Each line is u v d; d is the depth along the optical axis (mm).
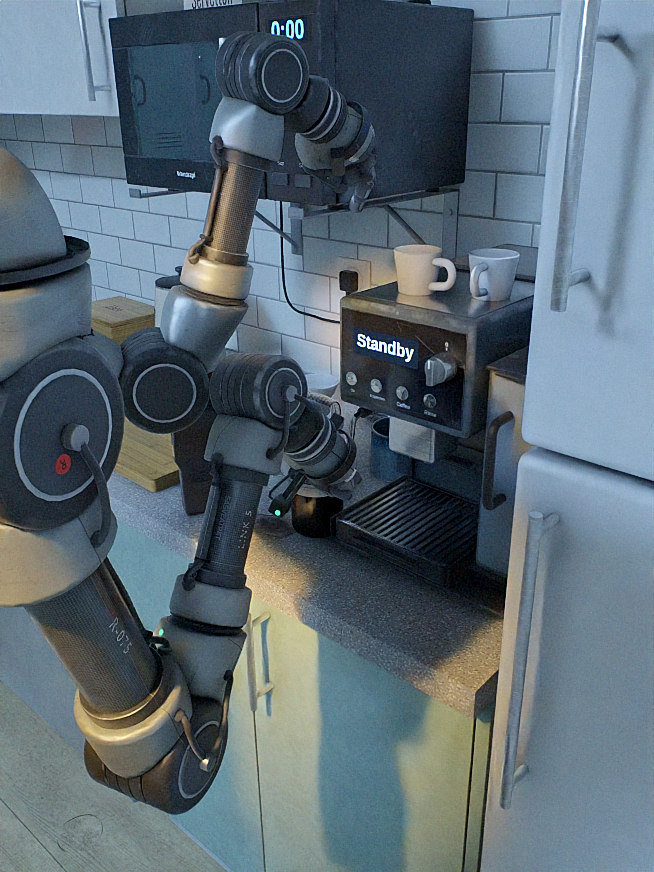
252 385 738
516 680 732
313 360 1737
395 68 1118
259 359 755
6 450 429
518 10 1195
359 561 1067
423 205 1419
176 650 721
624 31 535
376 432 1260
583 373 636
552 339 645
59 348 453
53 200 2240
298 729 1171
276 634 1129
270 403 747
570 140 539
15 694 2143
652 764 713
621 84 547
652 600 660
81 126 2038
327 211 1141
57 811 1795
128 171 1350
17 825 1763
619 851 772
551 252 621
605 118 562
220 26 1104
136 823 1763
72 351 462
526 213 1291
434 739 968
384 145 1145
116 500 1239
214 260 841
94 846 1711
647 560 651
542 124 1227
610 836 774
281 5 1022
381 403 977
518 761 826
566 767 784
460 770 954
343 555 1081
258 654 1179
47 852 1699
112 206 2058
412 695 970
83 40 1324
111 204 2059
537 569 730
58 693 1778
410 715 985
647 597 662
